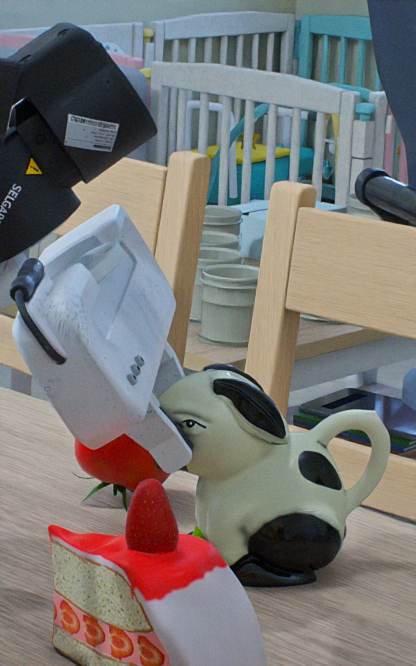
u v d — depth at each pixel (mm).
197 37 5685
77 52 966
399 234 1469
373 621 985
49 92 967
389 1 2073
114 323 966
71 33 964
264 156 5470
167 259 1678
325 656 940
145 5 5586
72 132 966
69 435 1266
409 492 1478
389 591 1025
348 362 2813
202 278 2642
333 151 5053
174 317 1681
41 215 970
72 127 966
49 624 963
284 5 6040
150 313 1036
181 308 1684
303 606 1000
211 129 5908
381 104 4185
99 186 1742
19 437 1257
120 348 951
